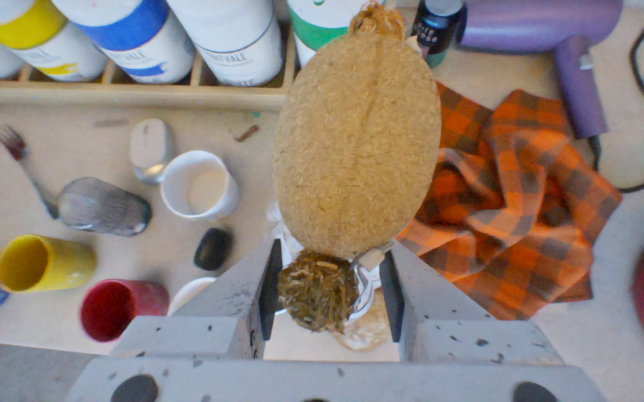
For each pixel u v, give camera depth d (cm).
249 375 5.1
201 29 36.3
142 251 47.4
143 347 6.6
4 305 47.3
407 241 40.1
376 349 41.9
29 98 52.3
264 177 48.3
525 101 46.0
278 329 43.4
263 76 45.7
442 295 8.5
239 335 6.9
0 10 37.1
